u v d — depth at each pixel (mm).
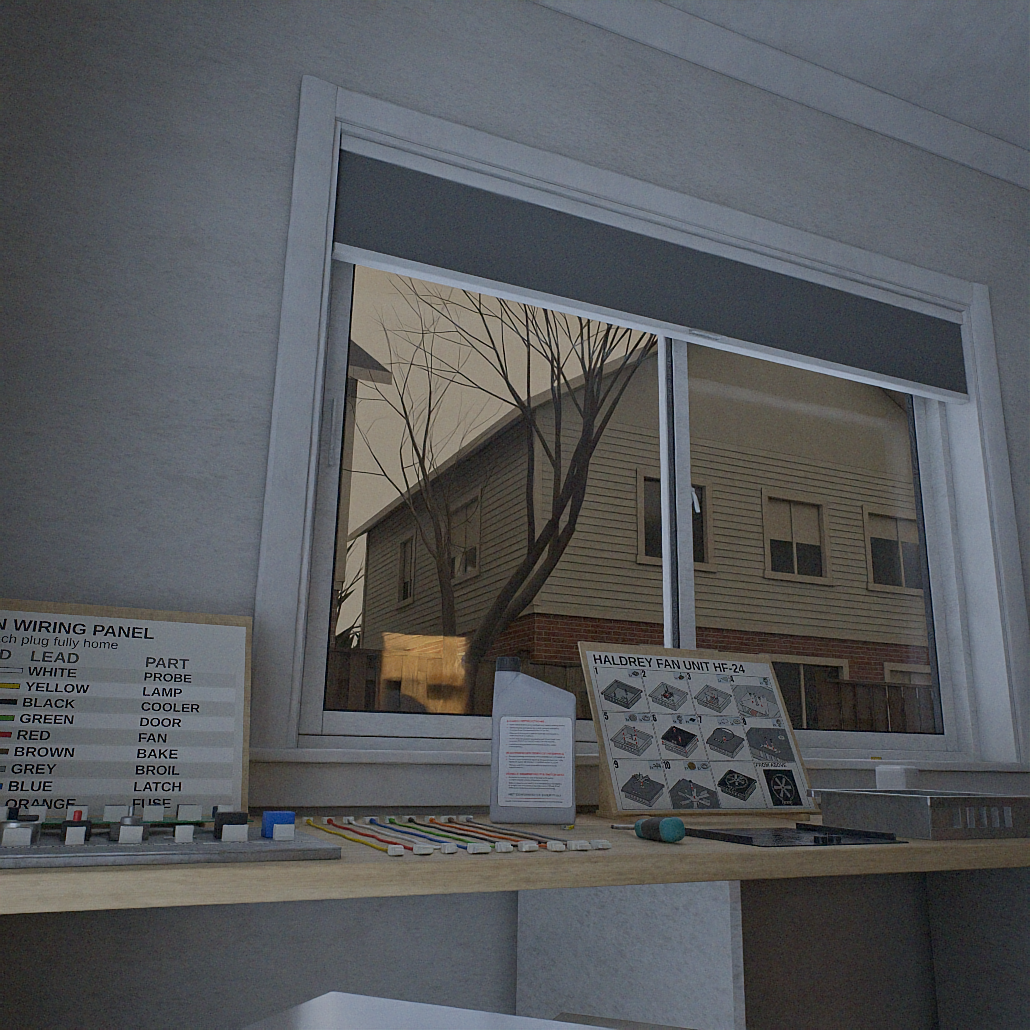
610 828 1411
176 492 1581
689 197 2210
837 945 1939
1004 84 2501
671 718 1693
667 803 1585
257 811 1523
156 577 1537
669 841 1182
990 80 2487
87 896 813
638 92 2238
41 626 1333
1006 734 2311
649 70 2270
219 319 1679
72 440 1529
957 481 2536
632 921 1322
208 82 1772
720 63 2365
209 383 1646
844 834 1358
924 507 2545
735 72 2385
